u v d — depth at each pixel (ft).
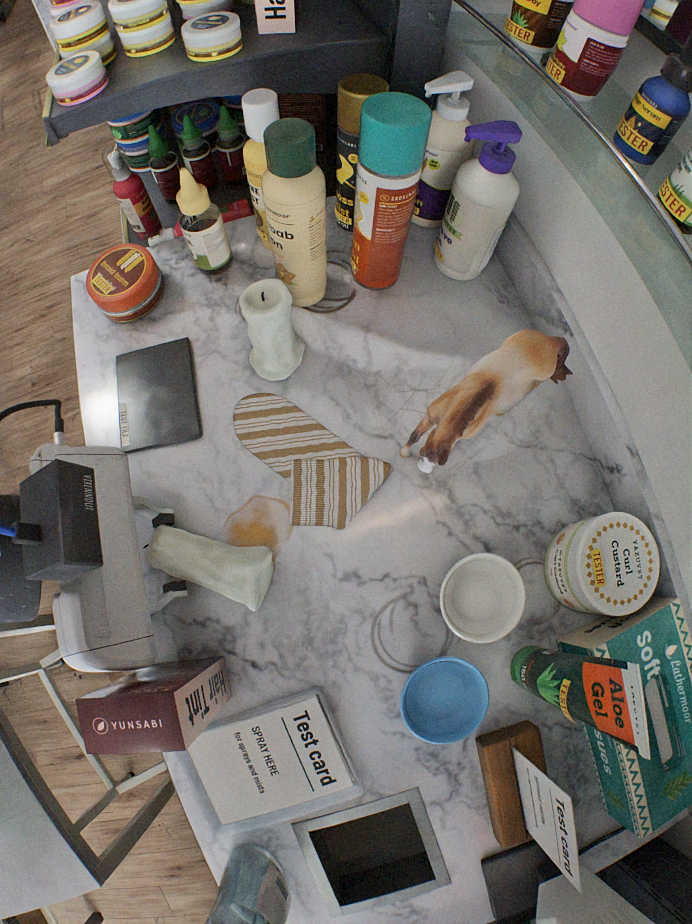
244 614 1.393
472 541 1.457
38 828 1.467
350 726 1.314
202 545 1.306
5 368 4.784
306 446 1.514
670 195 0.635
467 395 1.096
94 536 0.836
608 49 0.611
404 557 1.443
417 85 1.402
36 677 3.964
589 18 0.568
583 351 1.414
